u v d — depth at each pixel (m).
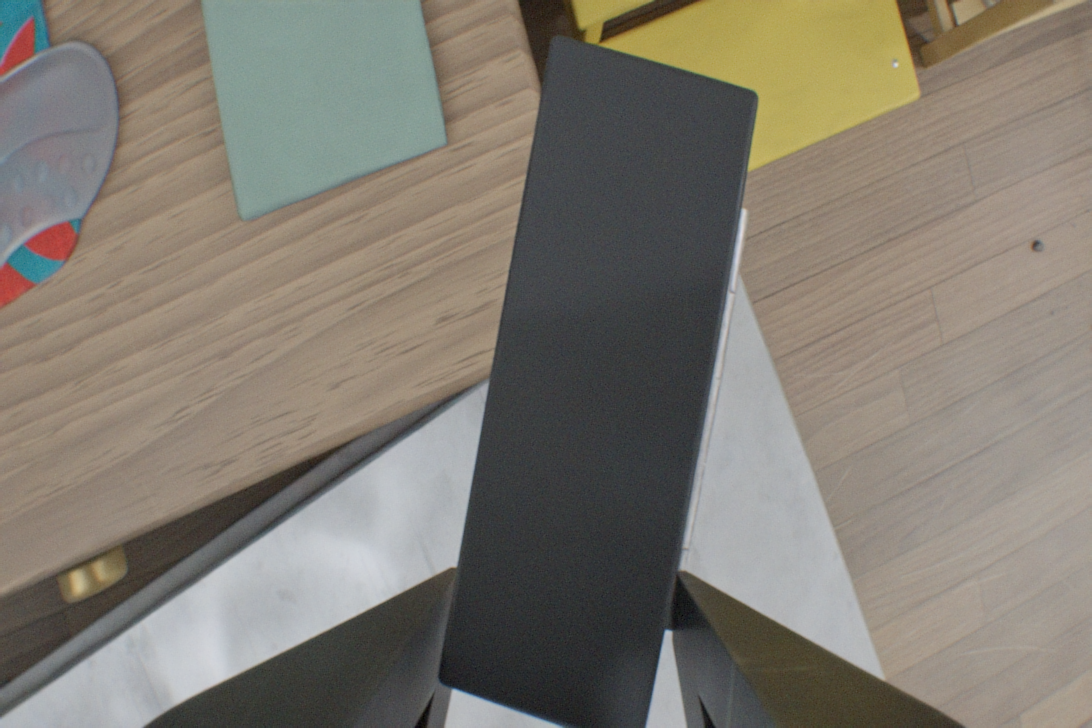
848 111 0.961
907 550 1.118
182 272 0.321
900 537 1.117
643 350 0.112
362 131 0.309
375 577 0.451
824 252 1.098
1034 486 1.114
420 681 0.118
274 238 0.321
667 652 0.453
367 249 0.321
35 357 0.323
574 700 0.112
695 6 0.956
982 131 1.090
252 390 0.323
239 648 0.453
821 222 1.097
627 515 0.112
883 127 1.090
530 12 1.084
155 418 0.324
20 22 0.313
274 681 0.098
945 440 1.111
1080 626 1.124
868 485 1.113
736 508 0.449
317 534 0.450
